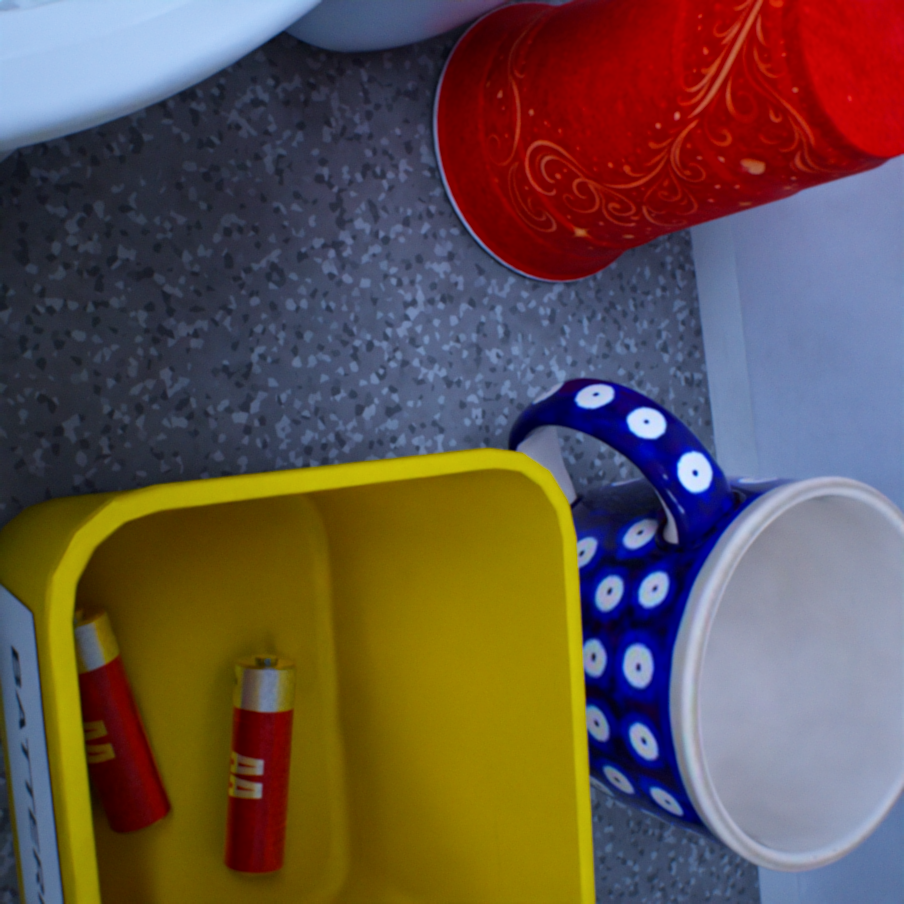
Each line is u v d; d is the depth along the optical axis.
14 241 0.247
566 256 0.310
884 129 0.234
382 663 0.269
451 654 0.247
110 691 0.243
